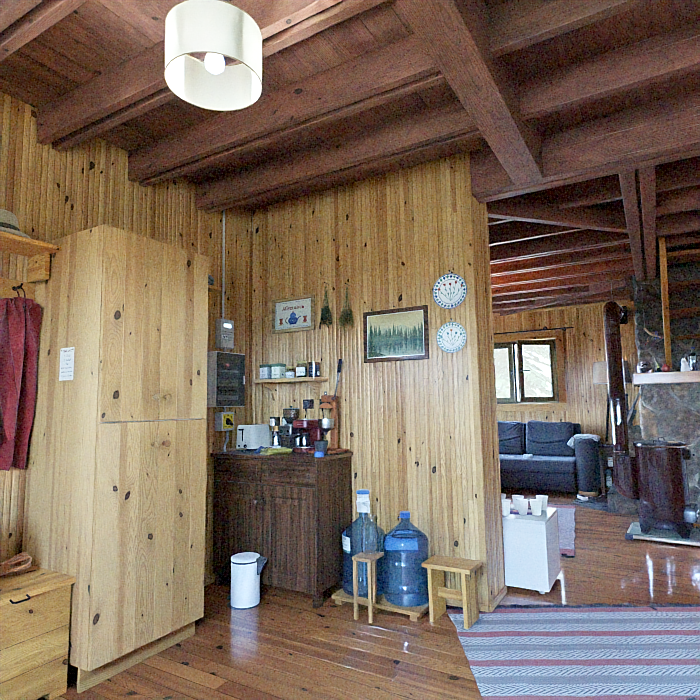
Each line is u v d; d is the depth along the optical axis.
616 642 2.485
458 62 1.921
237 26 1.541
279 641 2.560
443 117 2.632
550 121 2.850
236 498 3.326
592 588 3.217
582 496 5.994
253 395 3.891
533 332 7.748
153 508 2.414
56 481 2.334
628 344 7.083
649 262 4.769
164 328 2.540
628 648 2.424
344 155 2.931
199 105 1.766
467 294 3.090
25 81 2.434
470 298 3.073
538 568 3.130
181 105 2.642
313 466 3.038
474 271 3.089
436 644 2.502
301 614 2.885
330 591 3.232
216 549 3.375
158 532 2.429
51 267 2.506
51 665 2.094
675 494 4.225
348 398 3.461
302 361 3.542
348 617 2.834
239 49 1.539
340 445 3.460
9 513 2.410
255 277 3.983
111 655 2.187
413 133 2.713
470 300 3.072
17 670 1.986
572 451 6.956
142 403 2.402
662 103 2.653
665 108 2.644
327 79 2.369
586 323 7.380
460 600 2.762
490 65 2.002
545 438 7.154
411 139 2.717
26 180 2.581
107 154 2.986
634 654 2.369
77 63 2.313
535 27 1.928
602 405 7.186
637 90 2.586
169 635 2.520
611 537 4.407
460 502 3.006
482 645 2.471
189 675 2.253
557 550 3.424
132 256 2.411
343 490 3.280
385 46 2.220
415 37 2.147
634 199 3.259
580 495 5.992
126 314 2.361
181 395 2.602
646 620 2.731
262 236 3.979
